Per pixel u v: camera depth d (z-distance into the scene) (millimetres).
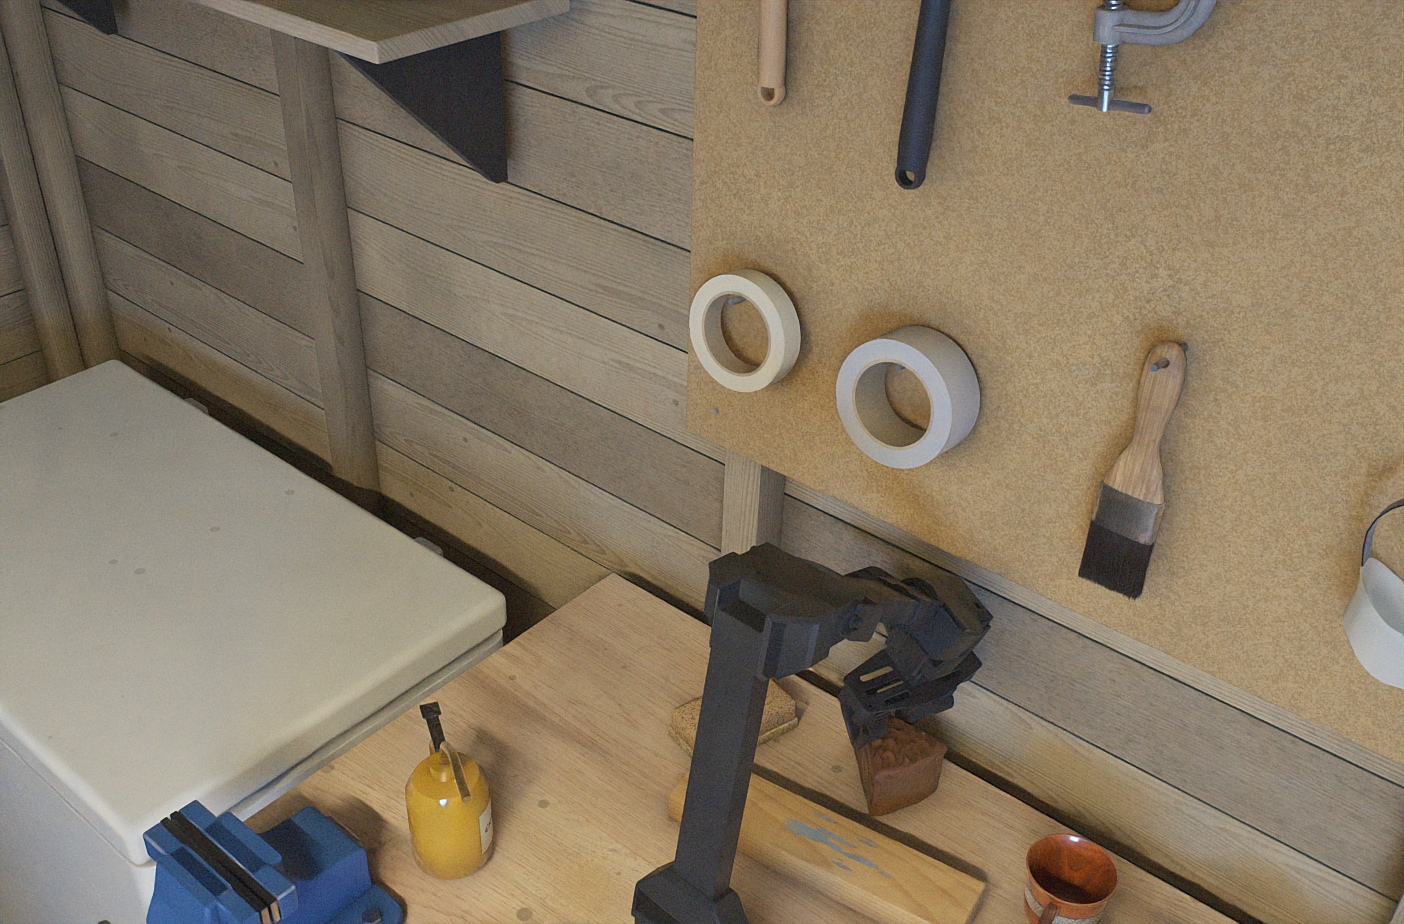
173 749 1472
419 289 1785
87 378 2121
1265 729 1216
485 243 1656
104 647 1605
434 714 1280
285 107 1728
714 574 951
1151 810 1339
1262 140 943
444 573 1738
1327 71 898
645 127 1407
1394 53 868
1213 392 1044
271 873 1121
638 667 1526
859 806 1362
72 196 2290
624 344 1566
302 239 1829
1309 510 1032
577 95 1452
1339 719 1087
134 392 2090
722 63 1222
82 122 2204
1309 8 890
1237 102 944
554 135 1500
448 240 1701
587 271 1556
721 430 1419
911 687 1292
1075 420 1134
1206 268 1007
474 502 1908
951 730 1475
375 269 1832
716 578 946
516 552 1890
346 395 1937
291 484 1895
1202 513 1092
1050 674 1352
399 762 1397
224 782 1449
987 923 1248
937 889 1239
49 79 2188
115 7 1992
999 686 1403
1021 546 1225
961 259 1143
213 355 2238
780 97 1172
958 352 1164
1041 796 1428
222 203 2021
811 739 1439
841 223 1209
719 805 995
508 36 1484
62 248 2333
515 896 1261
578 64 1432
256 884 1111
